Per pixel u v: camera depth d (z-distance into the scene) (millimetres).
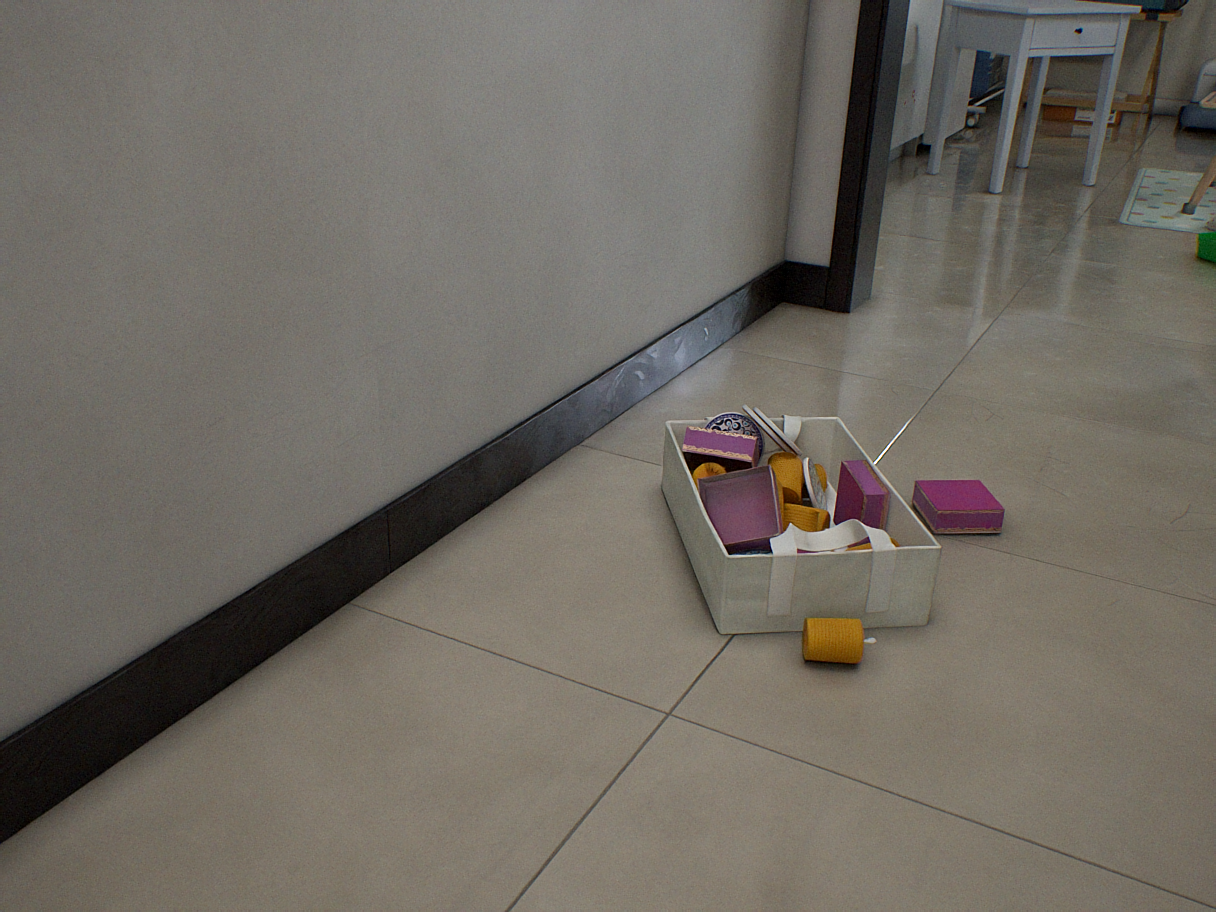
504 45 1594
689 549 1682
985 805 1237
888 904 1109
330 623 1507
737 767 1278
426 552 1679
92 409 1133
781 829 1194
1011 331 2674
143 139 1116
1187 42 5632
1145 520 1843
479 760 1275
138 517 1214
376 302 1475
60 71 1026
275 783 1233
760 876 1135
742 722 1349
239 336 1281
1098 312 2824
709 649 1480
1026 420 2198
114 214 1106
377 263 1460
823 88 2610
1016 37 3827
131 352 1159
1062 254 3309
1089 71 5865
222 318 1253
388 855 1145
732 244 2481
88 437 1137
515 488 1873
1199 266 3230
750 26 2306
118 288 1128
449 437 1691
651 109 2016
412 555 1657
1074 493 1922
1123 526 1822
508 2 1580
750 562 1470
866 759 1297
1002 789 1261
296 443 1402
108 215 1100
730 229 2452
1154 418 2226
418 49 1438
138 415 1184
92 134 1067
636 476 1928
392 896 1098
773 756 1296
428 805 1209
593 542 1721
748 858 1156
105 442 1156
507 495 1850
